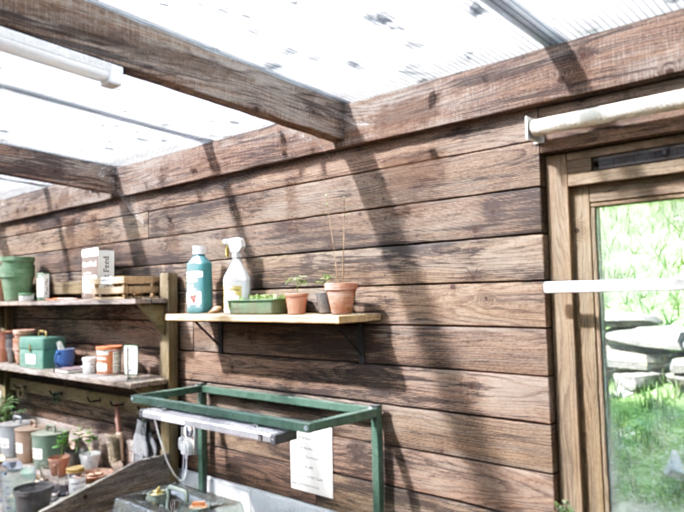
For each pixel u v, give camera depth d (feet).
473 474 5.768
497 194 5.682
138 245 9.554
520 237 5.528
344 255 6.855
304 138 7.156
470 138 5.878
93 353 10.345
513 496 5.511
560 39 5.234
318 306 6.689
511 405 5.540
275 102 6.074
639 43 4.833
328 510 6.922
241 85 5.784
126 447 9.394
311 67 5.894
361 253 6.699
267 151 7.560
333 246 6.492
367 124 6.558
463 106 5.817
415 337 6.216
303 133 7.169
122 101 6.928
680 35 4.651
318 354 7.063
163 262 9.109
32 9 4.466
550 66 5.286
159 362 9.105
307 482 7.109
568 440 5.303
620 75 4.917
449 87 5.921
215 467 8.206
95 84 6.449
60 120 7.644
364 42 5.352
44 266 11.596
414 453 6.194
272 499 7.484
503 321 5.608
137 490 8.147
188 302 8.023
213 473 8.229
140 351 9.436
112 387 9.933
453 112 5.885
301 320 6.363
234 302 7.099
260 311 6.856
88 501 7.685
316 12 4.858
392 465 6.363
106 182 9.750
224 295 7.650
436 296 6.070
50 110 7.288
